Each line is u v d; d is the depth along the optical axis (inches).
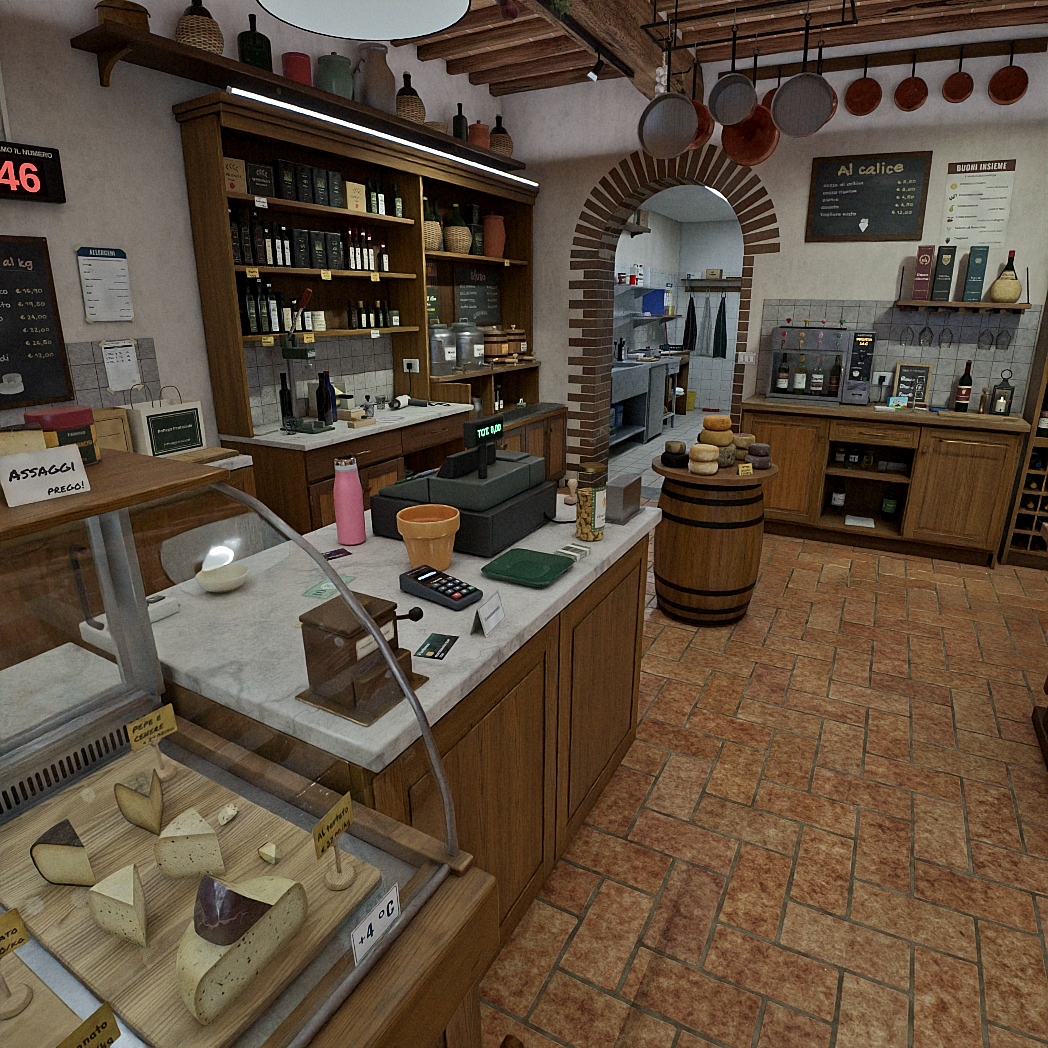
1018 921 62.16
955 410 154.69
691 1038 52.98
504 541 63.02
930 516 154.08
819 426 160.88
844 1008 54.88
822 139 158.39
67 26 92.07
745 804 79.94
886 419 151.61
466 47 154.07
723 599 121.77
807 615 129.56
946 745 89.59
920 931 61.86
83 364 103.40
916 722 94.97
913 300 152.60
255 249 119.70
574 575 57.51
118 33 89.59
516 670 50.61
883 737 91.83
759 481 113.72
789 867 70.29
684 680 107.27
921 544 158.36
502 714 49.70
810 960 59.53
